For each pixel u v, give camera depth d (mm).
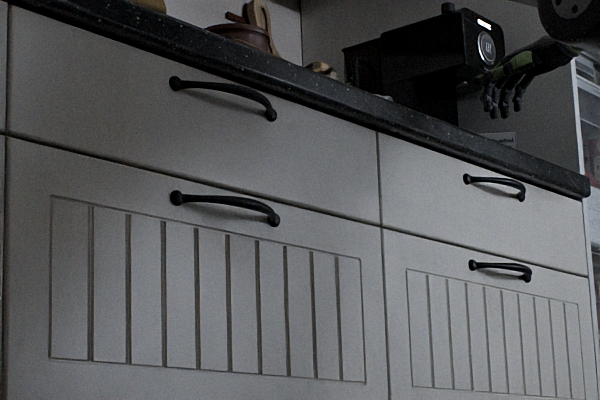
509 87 2072
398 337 1622
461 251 1784
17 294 1144
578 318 2047
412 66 2199
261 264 1427
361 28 2486
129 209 1275
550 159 2181
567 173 2054
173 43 1341
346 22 2512
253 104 1463
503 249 1882
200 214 1359
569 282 2039
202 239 1355
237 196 1413
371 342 1572
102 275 1231
